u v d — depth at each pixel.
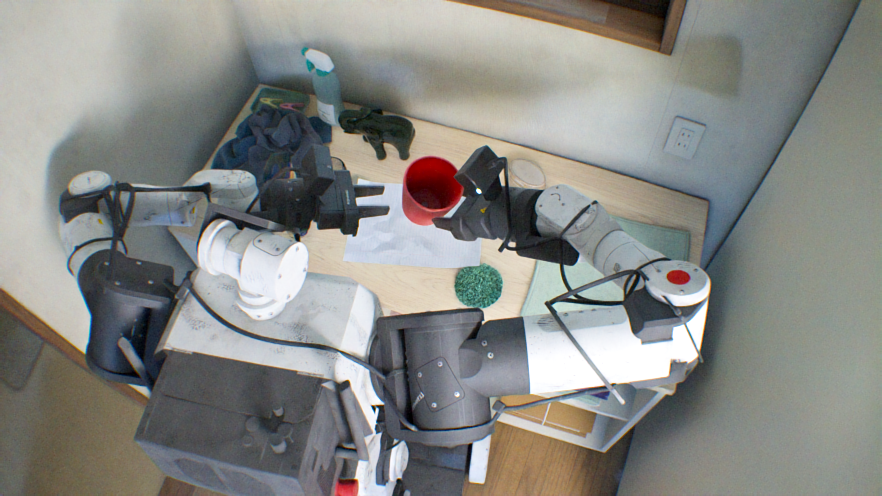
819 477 0.612
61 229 0.847
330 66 1.402
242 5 1.401
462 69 1.371
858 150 0.759
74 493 1.852
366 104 1.598
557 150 1.499
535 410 1.868
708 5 0.990
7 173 0.885
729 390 1.106
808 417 0.708
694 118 1.241
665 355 0.669
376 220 1.421
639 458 1.723
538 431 1.901
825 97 0.944
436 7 1.233
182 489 1.884
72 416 1.999
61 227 0.849
